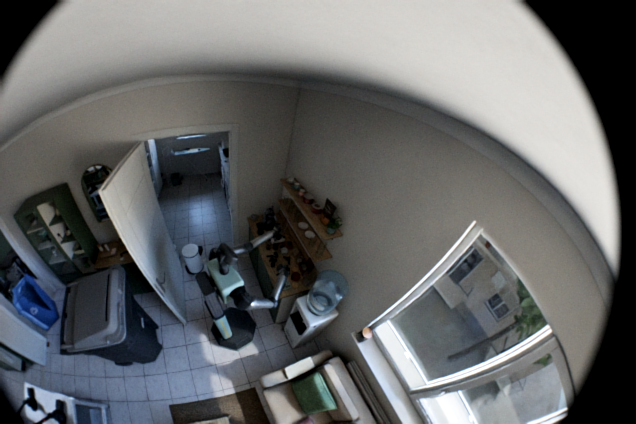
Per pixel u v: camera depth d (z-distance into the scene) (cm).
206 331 210.0
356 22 13.4
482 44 5.1
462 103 26.9
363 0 8.0
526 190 32.7
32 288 89.0
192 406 136.5
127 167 103.0
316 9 12.2
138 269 184.0
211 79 124.0
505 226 43.9
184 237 318.8
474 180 54.1
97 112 88.9
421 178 79.4
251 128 175.7
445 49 10.5
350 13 11.5
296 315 190.8
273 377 140.1
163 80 104.4
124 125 113.3
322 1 10.0
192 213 370.7
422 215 83.1
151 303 215.6
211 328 198.0
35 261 110.8
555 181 15.3
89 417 57.5
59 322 127.5
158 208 184.9
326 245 174.8
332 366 143.0
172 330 198.1
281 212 264.5
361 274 135.3
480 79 11.5
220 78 126.4
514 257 40.5
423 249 85.2
